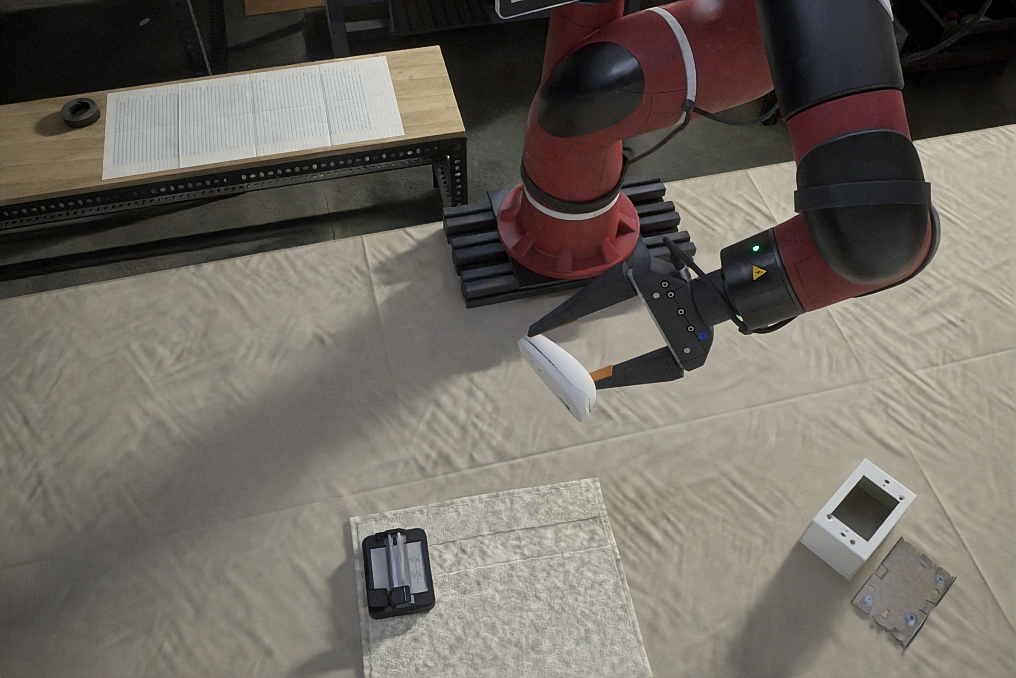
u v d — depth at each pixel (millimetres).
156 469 1127
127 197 1872
